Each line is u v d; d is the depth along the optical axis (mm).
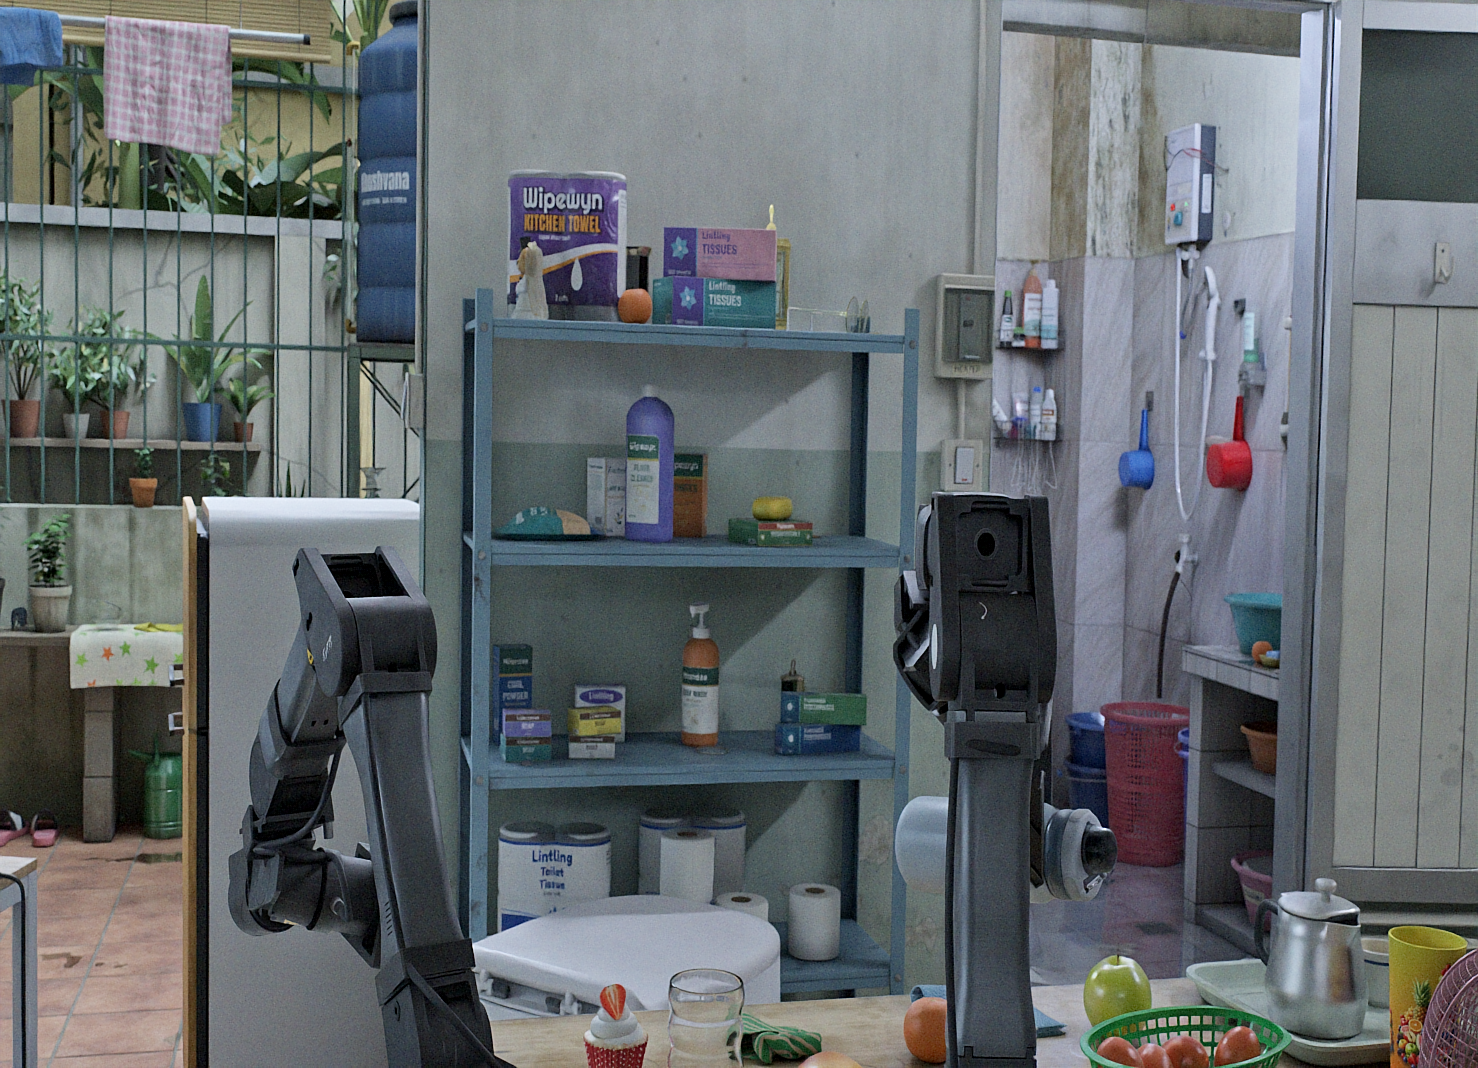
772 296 3242
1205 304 6322
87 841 6177
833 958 3320
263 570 3641
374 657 1360
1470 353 3782
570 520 3181
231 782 3642
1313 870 3824
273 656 3658
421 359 3363
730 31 3438
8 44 5424
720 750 3291
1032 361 7317
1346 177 3745
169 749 6515
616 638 3448
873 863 3613
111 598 6433
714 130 3441
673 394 3449
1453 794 3834
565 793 3439
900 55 3530
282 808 1561
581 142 3375
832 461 3542
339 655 1347
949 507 1238
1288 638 3934
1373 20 3729
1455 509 3800
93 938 5108
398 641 1372
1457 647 3816
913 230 3558
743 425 3490
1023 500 1252
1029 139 7268
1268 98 6031
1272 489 5975
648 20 3395
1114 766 6346
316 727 1501
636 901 3037
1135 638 6981
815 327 3516
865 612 3578
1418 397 3783
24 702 6376
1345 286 3757
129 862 5943
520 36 3334
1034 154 7278
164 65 5558
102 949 5010
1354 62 3732
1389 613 3807
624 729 3341
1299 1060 1878
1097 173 6956
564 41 3356
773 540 3205
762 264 3195
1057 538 7199
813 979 3231
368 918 1577
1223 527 6300
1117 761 6542
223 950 3655
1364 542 3796
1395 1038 1812
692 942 2814
